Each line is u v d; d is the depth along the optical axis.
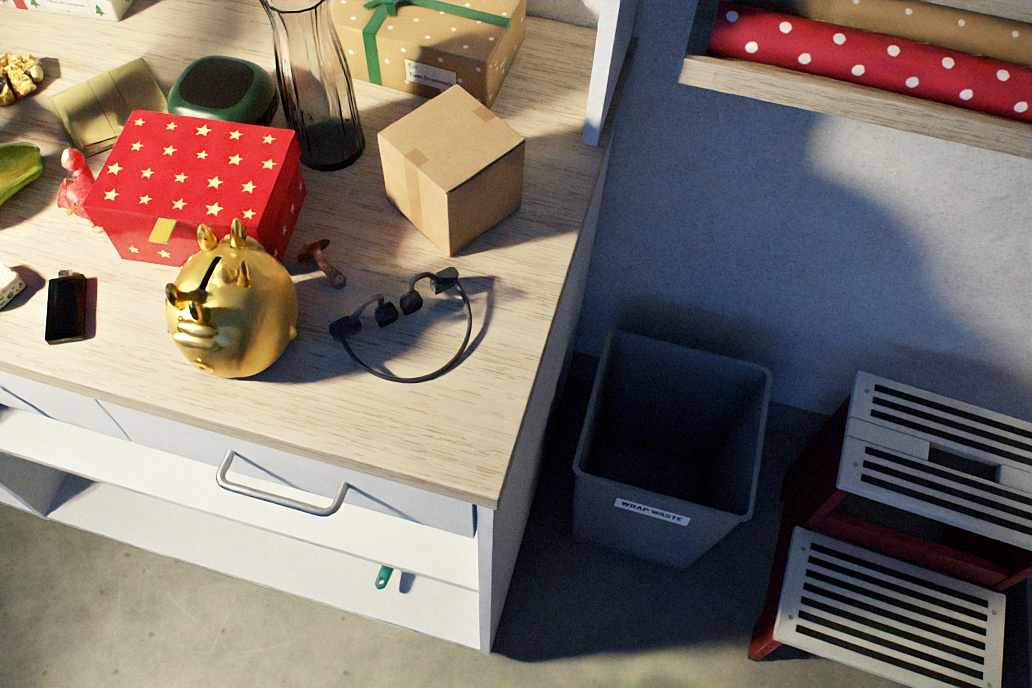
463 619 1.460
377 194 0.918
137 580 1.581
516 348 0.819
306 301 0.842
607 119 0.985
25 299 0.836
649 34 1.058
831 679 1.514
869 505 1.690
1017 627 1.490
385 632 1.542
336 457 0.761
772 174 1.192
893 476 1.272
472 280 0.860
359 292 0.849
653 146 1.210
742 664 1.526
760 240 1.310
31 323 0.822
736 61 0.923
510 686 1.498
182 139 0.833
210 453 0.922
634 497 1.331
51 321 0.810
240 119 0.901
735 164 1.196
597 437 1.743
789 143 1.139
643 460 1.725
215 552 1.512
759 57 0.896
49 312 0.816
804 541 1.433
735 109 1.117
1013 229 1.151
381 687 1.493
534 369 0.807
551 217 0.906
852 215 1.215
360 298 0.846
